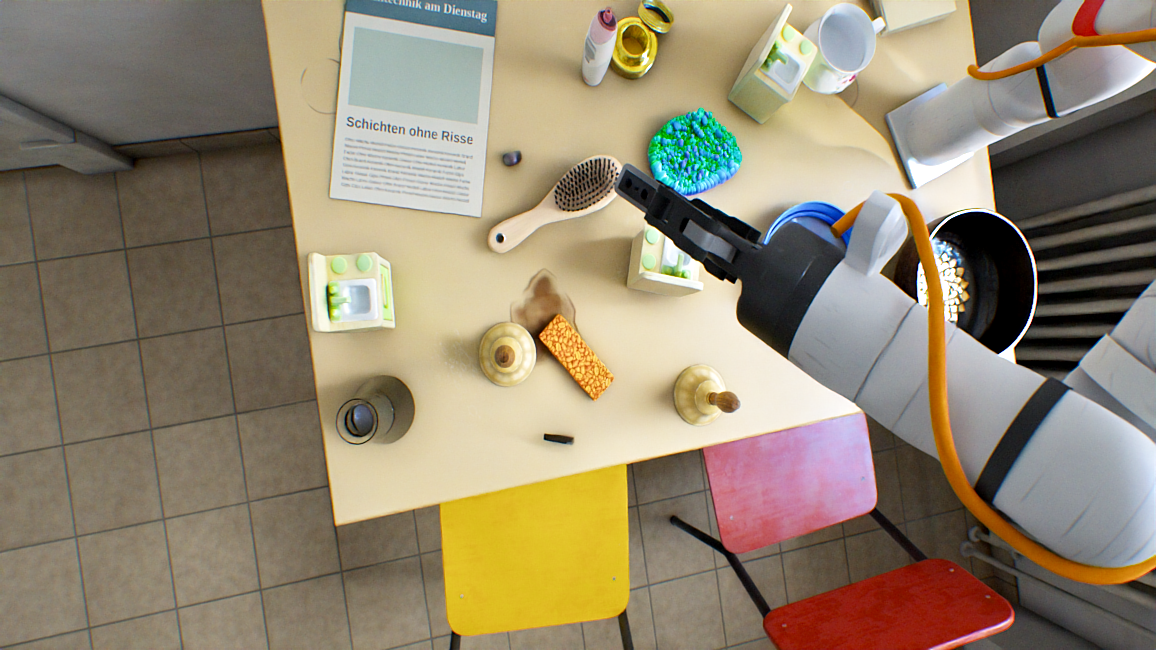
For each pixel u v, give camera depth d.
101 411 1.454
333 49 0.830
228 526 1.492
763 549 1.693
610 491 1.176
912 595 1.001
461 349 0.850
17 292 1.432
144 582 1.462
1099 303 1.215
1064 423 0.305
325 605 1.522
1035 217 1.337
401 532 1.551
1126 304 1.158
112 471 1.456
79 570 1.442
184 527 1.477
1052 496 0.301
